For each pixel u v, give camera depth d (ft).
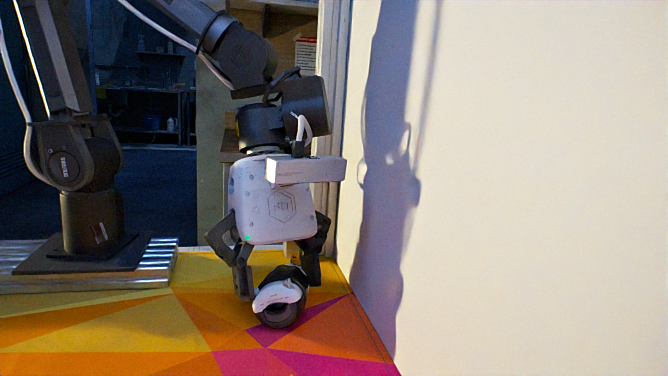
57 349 1.421
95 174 1.785
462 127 1.043
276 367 1.402
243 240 1.578
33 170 1.740
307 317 1.715
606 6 0.644
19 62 12.817
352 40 2.005
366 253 1.770
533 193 0.796
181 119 24.480
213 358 1.426
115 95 21.875
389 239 1.515
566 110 0.719
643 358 0.581
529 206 0.806
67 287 1.781
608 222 0.637
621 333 0.614
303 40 6.117
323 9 2.023
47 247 1.931
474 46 0.994
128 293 1.812
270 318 1.576
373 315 1.677
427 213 1.224
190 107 24.245
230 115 6.153
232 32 1.615
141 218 10.942
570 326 0.706
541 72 0.778
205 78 6.018
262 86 1.663
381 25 1.617
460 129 1.052
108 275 1.807
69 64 1.737
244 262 1.586
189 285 1.917
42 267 1.734
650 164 0.574
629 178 0.604
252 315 1.704
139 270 1.831
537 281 0.783
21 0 1.644
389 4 1.536
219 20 1.618
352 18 2.009
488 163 0.936
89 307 1.686
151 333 1.542
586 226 0.676
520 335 0.828
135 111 23.862
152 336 1.525
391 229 1.497
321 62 2.075
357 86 1.919
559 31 0.736
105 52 22.857
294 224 1.678
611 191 0.633
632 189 0.599
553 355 0.743
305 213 1.720
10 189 12.379
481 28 0.967
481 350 0.955
